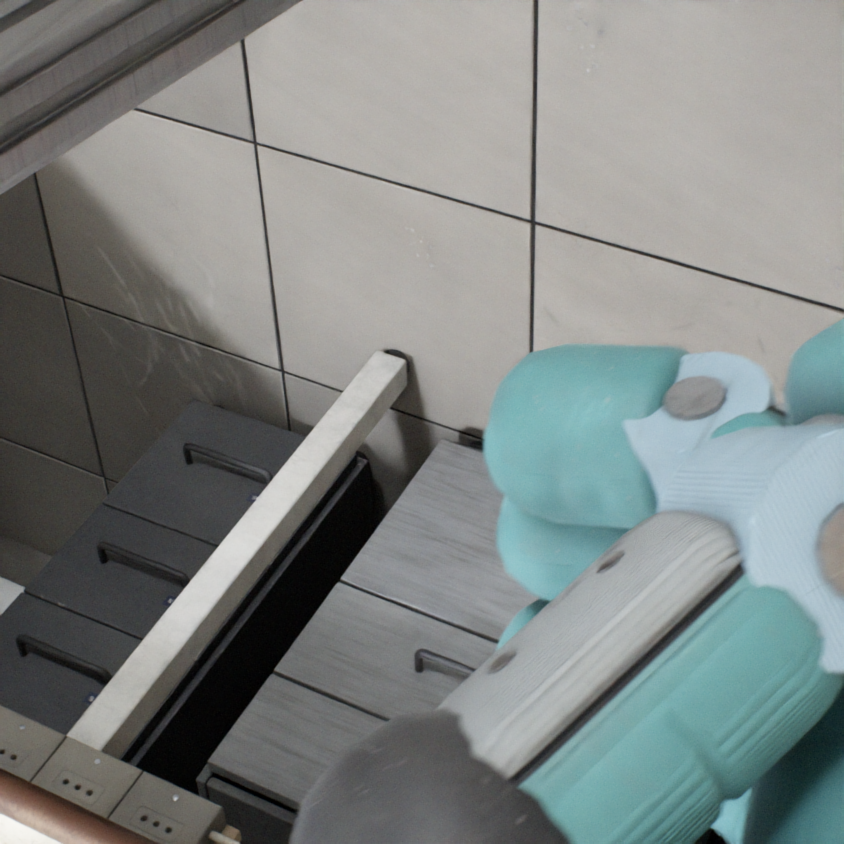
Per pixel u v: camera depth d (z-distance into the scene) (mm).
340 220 1889
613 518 166
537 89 1643
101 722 1604
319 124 1812
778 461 114
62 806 1419
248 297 2050
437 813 107
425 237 1842
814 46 1468
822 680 114
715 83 1541
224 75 1835
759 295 1670
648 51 1554
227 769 1642
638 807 109
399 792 108
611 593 115
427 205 1810
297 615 2045
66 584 1958
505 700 112
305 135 1832
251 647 1956
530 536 181
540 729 110
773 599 112
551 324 1833
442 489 1903
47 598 1944
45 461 2514
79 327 2259
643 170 1642
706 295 1702
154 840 1468
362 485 2109
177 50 675
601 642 112
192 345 2164
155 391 2266
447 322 1909
